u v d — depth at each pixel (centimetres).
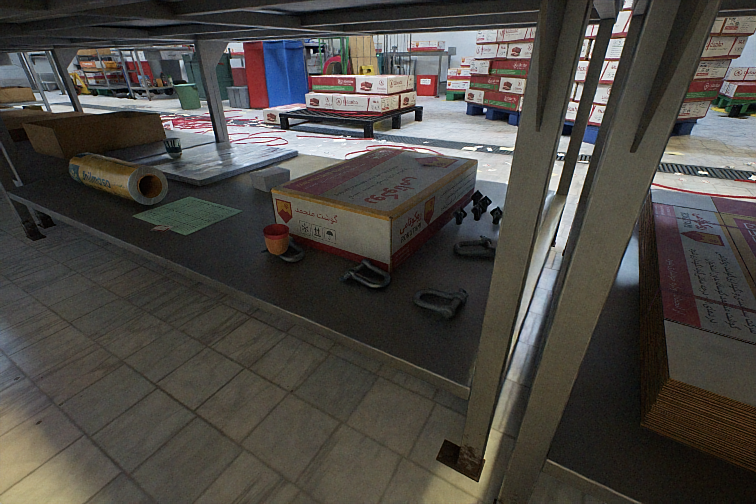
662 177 221.9
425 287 81.8
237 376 87.6
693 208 95.3
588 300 34.8
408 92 399.9
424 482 65.3
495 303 47.3
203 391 83.8
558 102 34.1
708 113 446.9
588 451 47.7
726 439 45.1
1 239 156.9
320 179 105.5
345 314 73.7
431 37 699.5
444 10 104.8
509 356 62.8
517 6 95.5
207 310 110.8
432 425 75.3
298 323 74.6
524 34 345.7
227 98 600.0
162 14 91.2
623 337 66.6
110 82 809.1
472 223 112.5
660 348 52.4
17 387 85.6
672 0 23.5
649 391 51.1
